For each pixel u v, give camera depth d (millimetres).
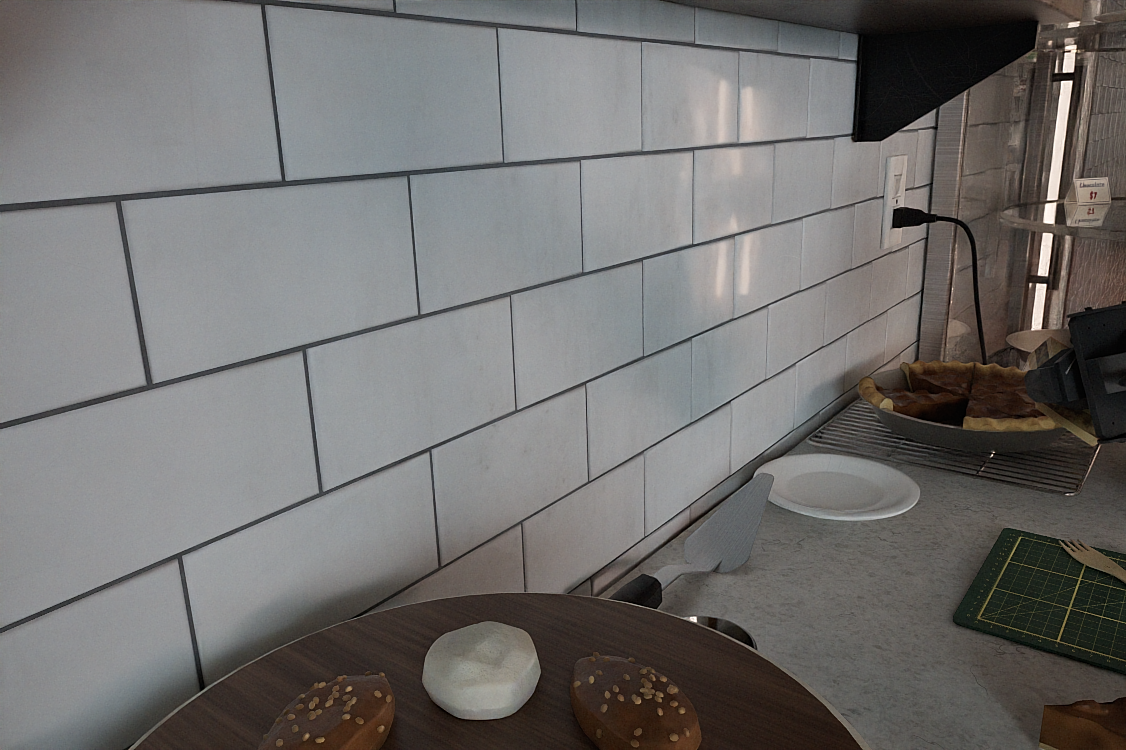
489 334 526
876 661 572
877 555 709
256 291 394
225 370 389
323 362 430
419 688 368
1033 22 843
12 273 313
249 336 394
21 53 305
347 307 437
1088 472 819
